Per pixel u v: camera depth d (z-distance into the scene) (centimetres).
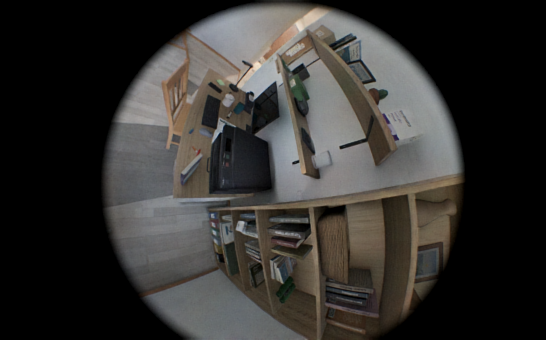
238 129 55.8
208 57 119.9
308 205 32.6
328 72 56.6
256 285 63.0
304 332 27.7
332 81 55.3
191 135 54.2
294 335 30.1
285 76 55.2
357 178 48.0
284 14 82.2
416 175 29.6
